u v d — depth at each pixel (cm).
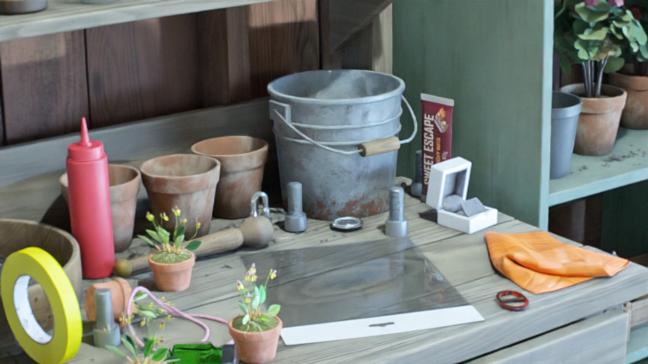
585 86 205.1
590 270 159.8
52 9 158.2
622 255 246.4
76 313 132.2
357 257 169.0
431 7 196.6
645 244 240.8
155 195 172.4
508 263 160.8
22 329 138.5
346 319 150.4
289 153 182.2
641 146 210.5
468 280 161.1
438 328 147.0
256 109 192.7
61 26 152.9
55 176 175.2
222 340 144.5
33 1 155.1
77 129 187.8
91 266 161.3
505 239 169.8
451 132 198.7
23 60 179.7
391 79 189.5
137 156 182.4
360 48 197.0
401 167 211.1
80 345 143.0
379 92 192.2
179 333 146.3
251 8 201.0
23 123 182.2
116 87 190.3
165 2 160.8
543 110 181.2
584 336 155.2
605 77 254.0
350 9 193.6
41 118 183.8
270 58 205.5
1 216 171.6
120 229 170.0
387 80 190.4
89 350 141.7
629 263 165.4
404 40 203.7
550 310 153.4
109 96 190.0
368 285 159.9
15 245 166.4
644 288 163.6
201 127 187.7
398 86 187.0
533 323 152.2
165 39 193.3
